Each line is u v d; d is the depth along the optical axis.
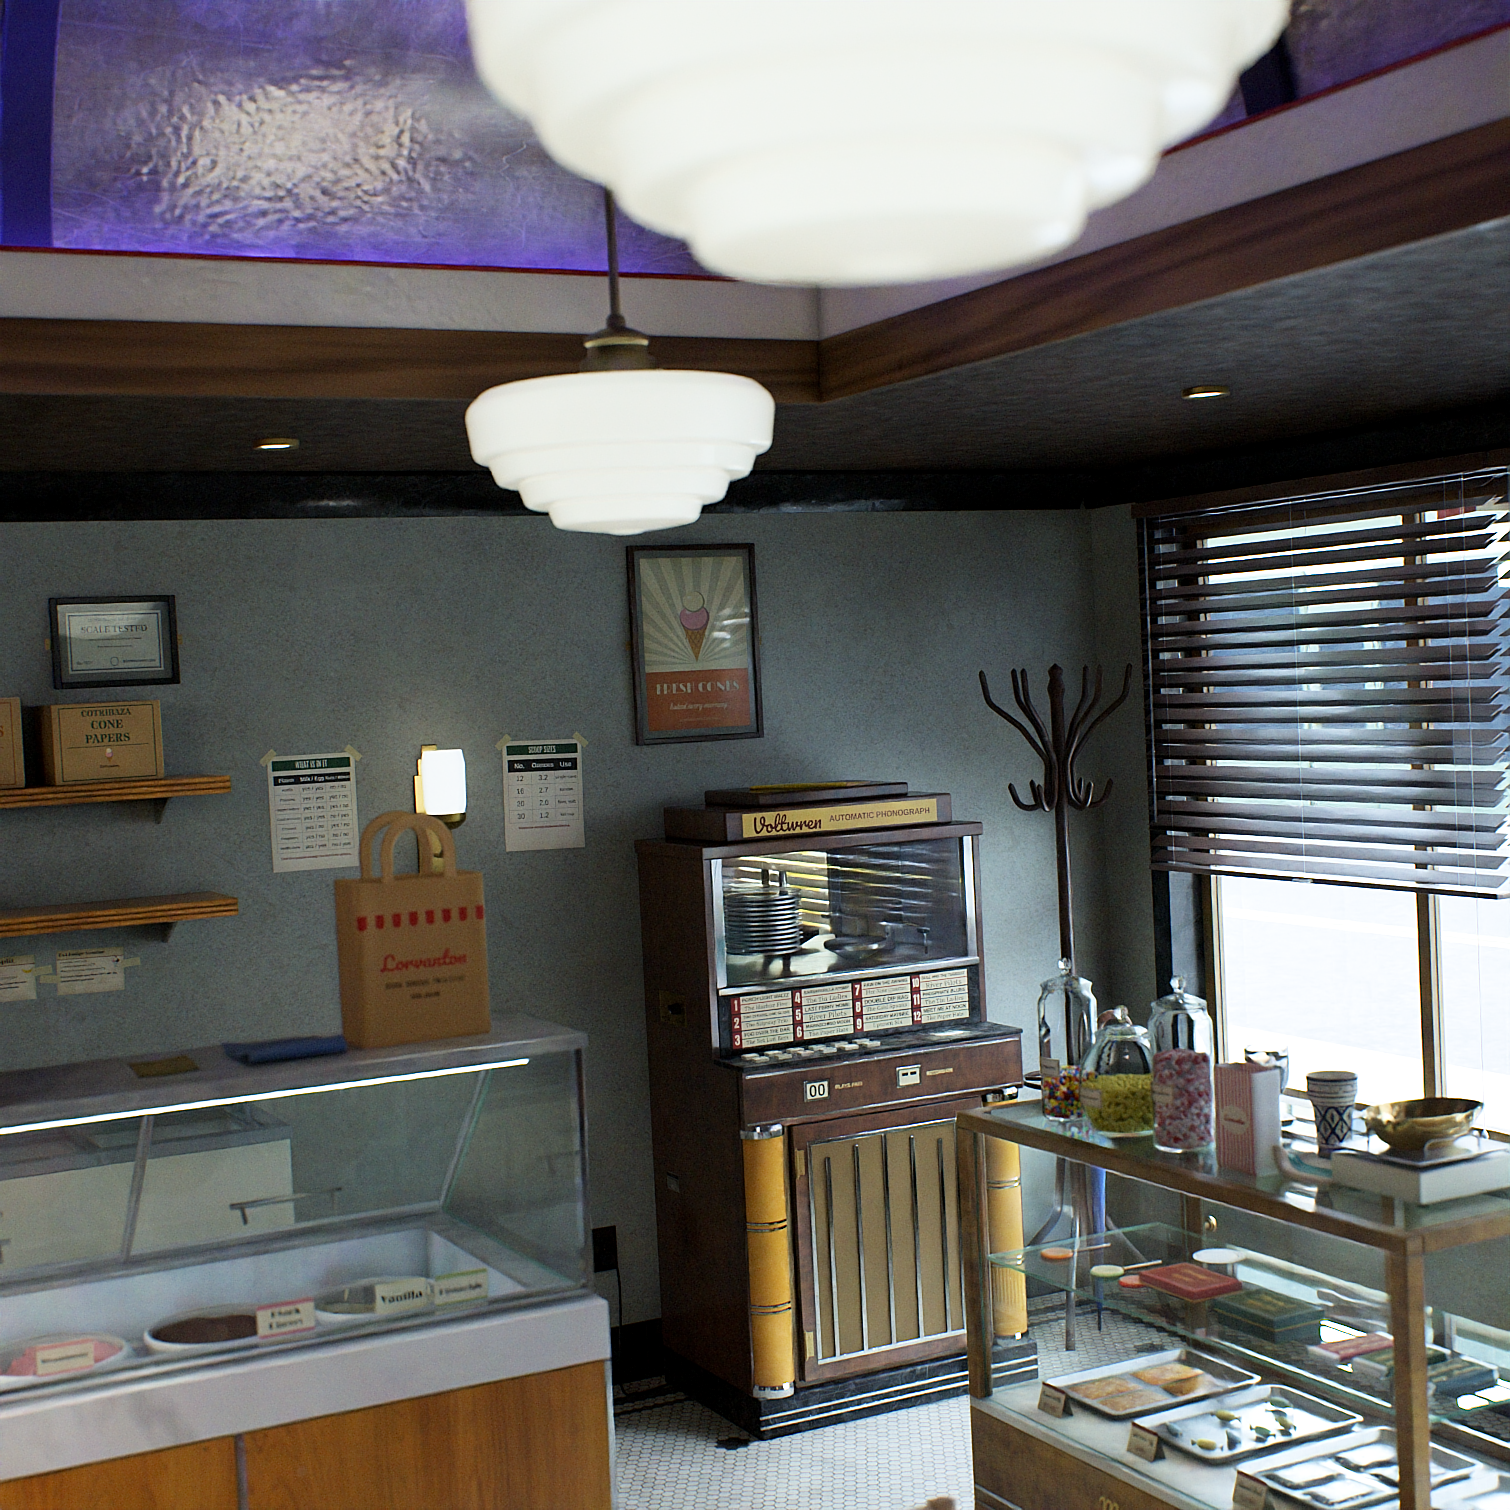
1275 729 5.731
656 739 5.755
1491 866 5.055
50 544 5.066
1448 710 5.163
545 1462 3.340
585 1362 3.366
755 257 1.254
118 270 3.719
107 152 3.735
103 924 4.888
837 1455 5.145
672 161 1.177
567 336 4.086
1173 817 6.122
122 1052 5.156
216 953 5.254
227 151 3.821
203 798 5.235
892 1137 5.422
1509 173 2.758
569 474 3.220
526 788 5.609
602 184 4.156
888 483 5.976
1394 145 2.940
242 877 5.280
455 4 3.805
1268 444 5.632
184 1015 5.221
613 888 5.725
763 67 1.113
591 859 5.696
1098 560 6.385
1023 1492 4.163
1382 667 5.368
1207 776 5.928
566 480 3.238
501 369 4.027
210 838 5.244
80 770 4.878
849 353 4.227
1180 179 3.336
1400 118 2.927
